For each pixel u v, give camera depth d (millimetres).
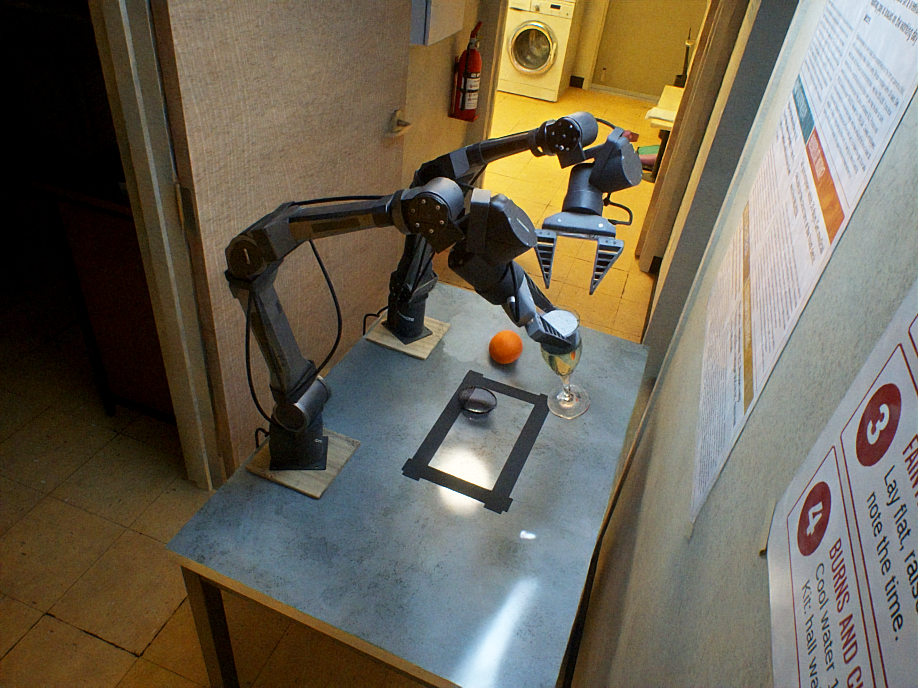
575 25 5866
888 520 339
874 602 329
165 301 1696
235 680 1263
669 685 683
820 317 553
